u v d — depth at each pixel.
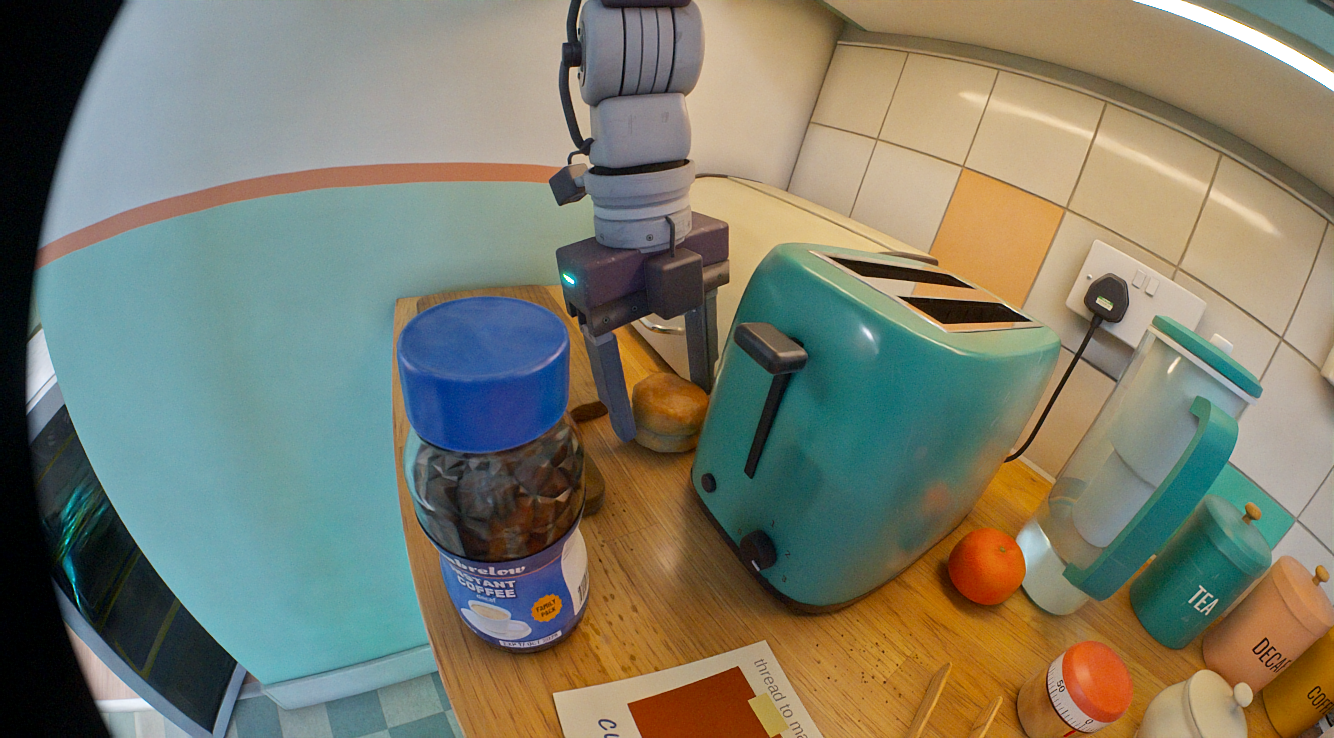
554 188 0.268
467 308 0.133
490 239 0.444
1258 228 0.291
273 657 0.303
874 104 0.595
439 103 0.308
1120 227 0.407
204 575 0.182
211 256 0.154
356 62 0.208
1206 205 0.330
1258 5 0.095
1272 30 0.098
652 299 0.261
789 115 0.654
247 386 0.241
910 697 0.221
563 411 0.143
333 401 0.356
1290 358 0.285
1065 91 0.410
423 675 0.631
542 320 0.144
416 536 0.193
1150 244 0.387
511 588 0.146
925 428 0.192
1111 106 0.377
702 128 0.568
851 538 0.221
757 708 0.191
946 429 0.198
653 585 0.242
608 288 0.241
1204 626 0.268
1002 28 0.385
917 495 0.218
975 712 0.218
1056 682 0.201
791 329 0.219
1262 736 0.179
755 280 0.242
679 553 0.269
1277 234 0.275
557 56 0.373
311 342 0.307
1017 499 0.450
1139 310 0.383
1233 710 0.146
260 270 0.219
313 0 0.124
